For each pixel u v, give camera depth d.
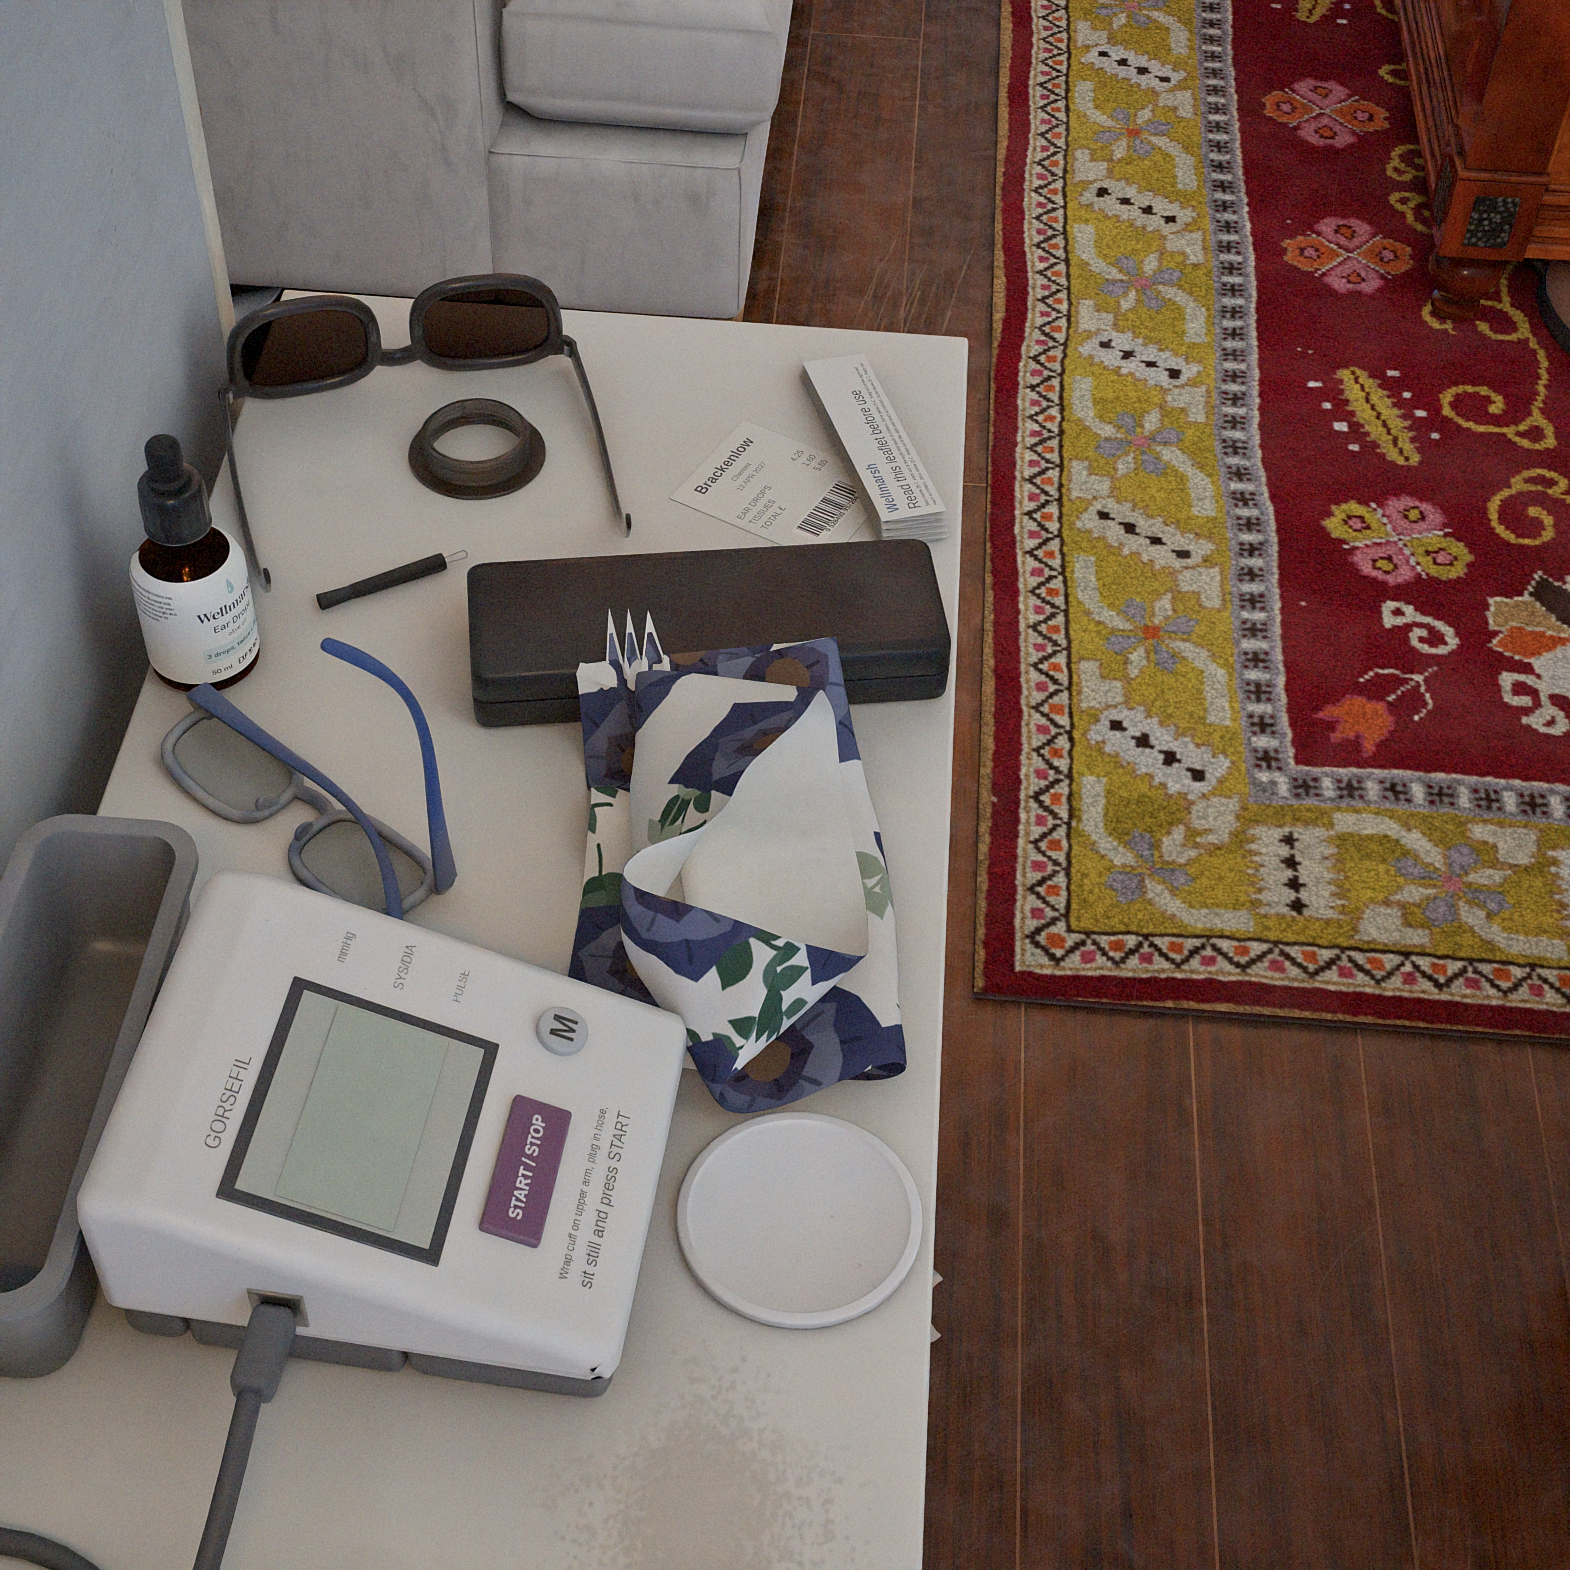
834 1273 0.725
